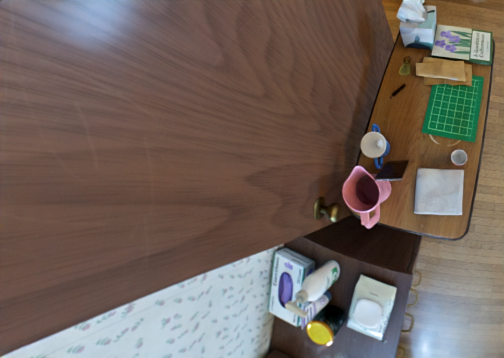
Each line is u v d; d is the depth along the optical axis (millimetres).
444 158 626
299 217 345
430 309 915
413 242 764
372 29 817
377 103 694
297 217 338
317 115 458
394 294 420
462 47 773
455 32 801
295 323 307
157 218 83
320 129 471
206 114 167
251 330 246
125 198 61
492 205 1245
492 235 1157
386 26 1012
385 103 695
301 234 338
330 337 282
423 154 630
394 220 541
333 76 533
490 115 1508
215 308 183
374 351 330
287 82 344
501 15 1913
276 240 259
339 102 576
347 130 633
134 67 79
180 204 112
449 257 1091
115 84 64
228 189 187
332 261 456
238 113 223
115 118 63
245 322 240
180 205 111
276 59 308
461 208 558
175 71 123
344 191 444
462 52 764
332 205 426
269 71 292
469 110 689
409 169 609
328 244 522
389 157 622
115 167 59
